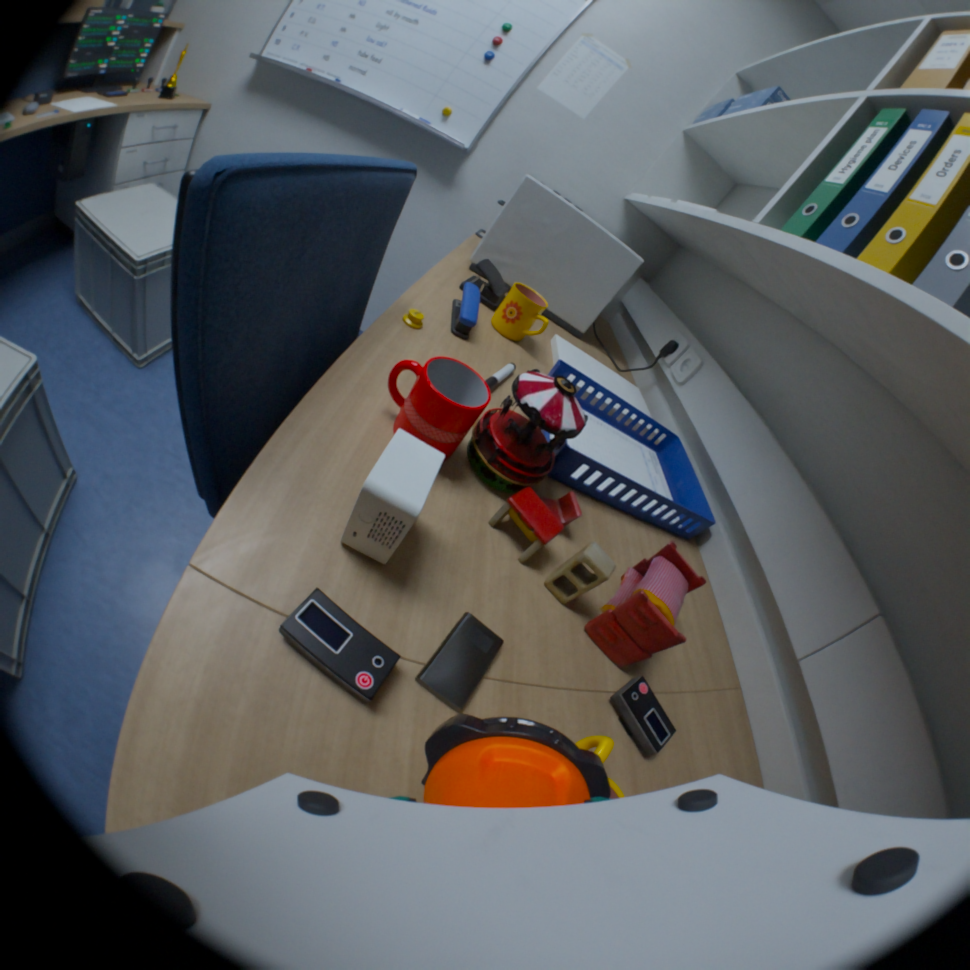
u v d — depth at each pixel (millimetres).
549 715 258
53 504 295
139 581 440
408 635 247
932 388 266
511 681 267
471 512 385
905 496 358
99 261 497
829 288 364
